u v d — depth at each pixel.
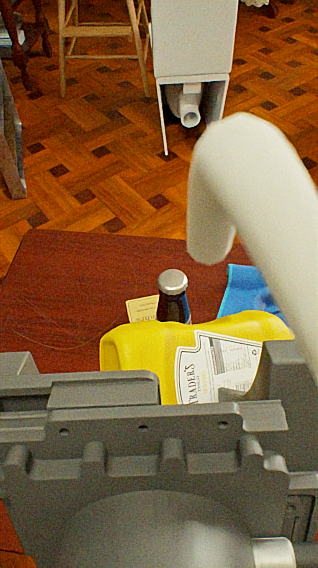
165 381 0.216
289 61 2.552
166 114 2.217
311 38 2.738
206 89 2.125
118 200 1.809
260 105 2.252
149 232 1.687
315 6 3.061
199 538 0.102
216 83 1.908
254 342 0.250
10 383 0.115
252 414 0.111
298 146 2.020
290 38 2.744
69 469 0.109
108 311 0.569
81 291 0.591
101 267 0.617
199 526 0.104
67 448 0.109
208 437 0.108
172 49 1.622
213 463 0.108
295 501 0.142
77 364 0.522
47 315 0.567
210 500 0.112
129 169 1.938
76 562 0.101
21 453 0.106
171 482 0.108
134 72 2.506
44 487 0.109
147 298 0.556
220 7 1.521
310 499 0.145
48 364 0.522
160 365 0.216
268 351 0.123
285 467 0.108
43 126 2.172
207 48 1.630
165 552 0.097
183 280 0.295
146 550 0.097
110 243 0.646
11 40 2.183
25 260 0.628
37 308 0.574
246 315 0.262
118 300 0.580
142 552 0.097
